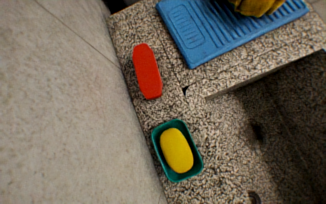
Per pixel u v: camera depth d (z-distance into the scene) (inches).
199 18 10.93
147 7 12.73
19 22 3.69
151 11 12.58
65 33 5.77
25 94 3.15
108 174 4.93
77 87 5.19
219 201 9.23
